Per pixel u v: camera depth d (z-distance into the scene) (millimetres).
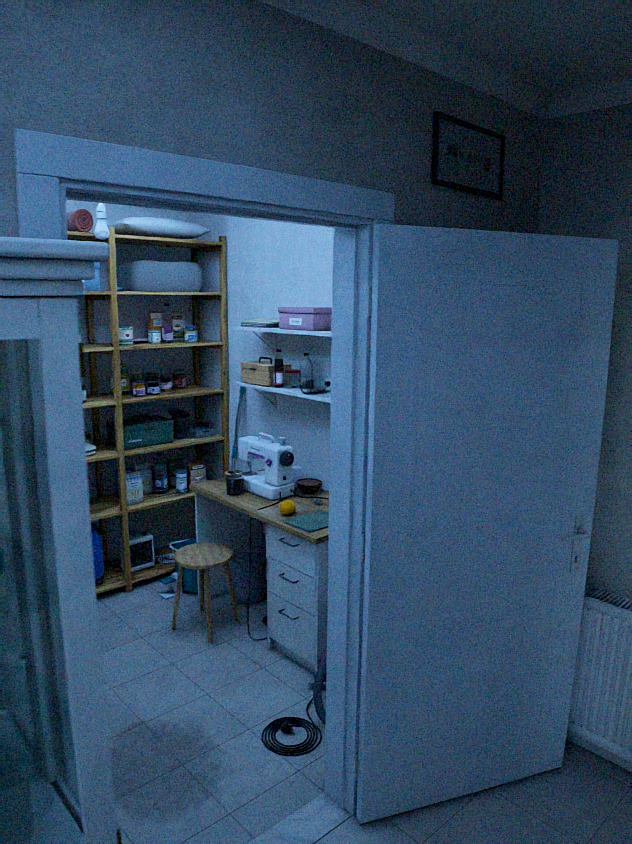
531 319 1960
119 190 1283
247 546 3951
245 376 3660
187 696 2855
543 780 2343
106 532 4127
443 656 2099
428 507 1967
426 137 1905
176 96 1335
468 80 1986
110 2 1205
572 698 2410
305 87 1565
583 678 2365
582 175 2268
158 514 4378
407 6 1593
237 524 3870
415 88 1840
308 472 3658
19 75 1117
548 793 2276
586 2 1529
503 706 2233
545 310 1970
